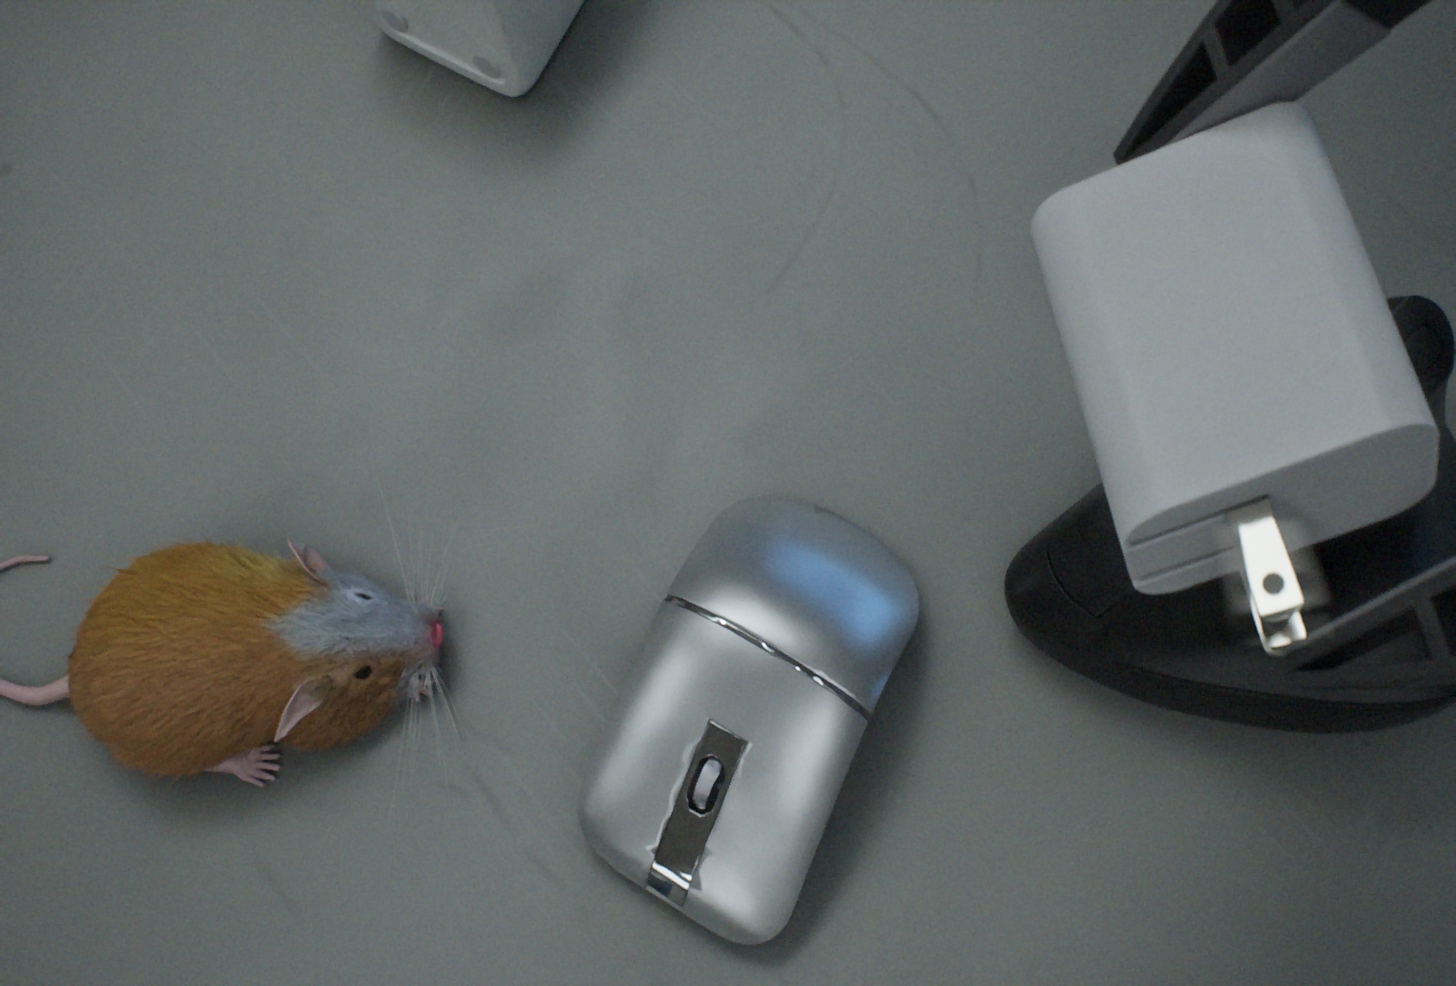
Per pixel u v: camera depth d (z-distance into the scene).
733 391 0.452
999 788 0.408
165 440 0.465
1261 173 0.256
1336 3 0.243
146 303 0.481
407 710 0.430
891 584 0.413
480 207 0.481
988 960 0.394
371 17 0.496
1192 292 0.253
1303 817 0.398
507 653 0.433
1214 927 0.391
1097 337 0.256
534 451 0.452
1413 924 0.387
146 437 0.466
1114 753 0.408
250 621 0.408
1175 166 0.262
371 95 0.498
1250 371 0.245
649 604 0.433
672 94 0.487
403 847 0.418
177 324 0.477
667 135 0.482
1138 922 0.394
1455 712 0.403
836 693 0.392
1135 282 0.257
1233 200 0.256
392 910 0.413
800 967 0.398
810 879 0.405
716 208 0.472
